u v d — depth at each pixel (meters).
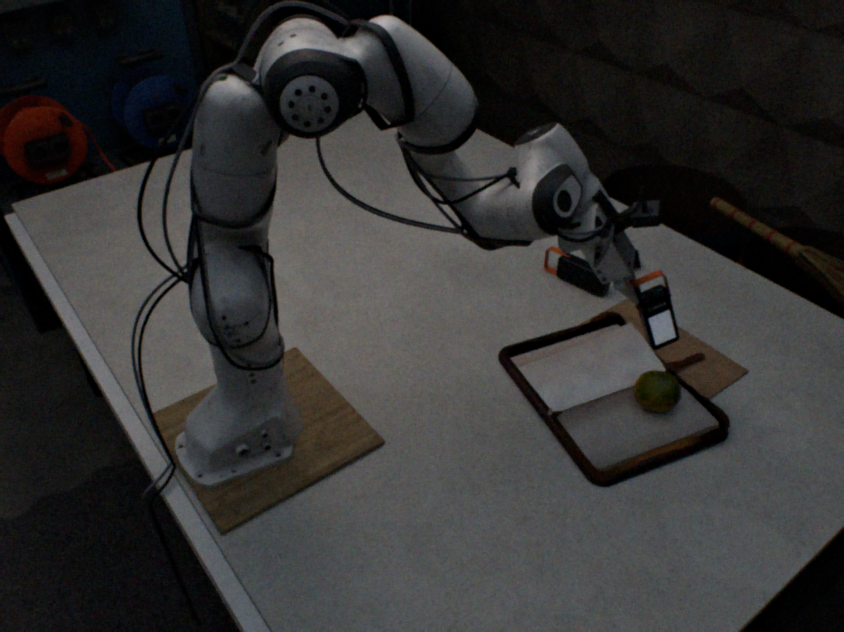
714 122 2.448
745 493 1.164
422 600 1.031
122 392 1.372
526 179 1.041
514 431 1.277
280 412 1.190
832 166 2.188
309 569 1.072
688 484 1.181
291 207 1.890
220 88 0.866
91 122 2.362
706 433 1.254
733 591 1.032
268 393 1.165
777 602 1.527
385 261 1.691
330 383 1.378
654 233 1.767
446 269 1.662
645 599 1.025
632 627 0.993
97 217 1.869
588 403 1.309
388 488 1.186
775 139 2.308
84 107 2.324
